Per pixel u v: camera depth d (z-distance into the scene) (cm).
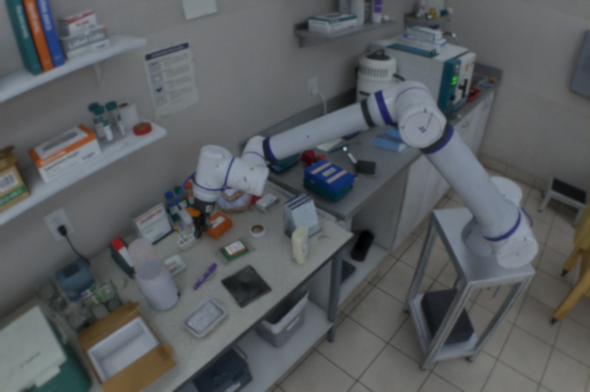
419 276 187.2
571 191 261.3
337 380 178.5
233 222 148.6
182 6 116.9
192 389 103.2
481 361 180.5
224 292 121.1
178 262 131.4
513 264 114.0
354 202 150.7
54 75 76.6
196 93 140.4
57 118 101.2
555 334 187.6
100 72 105.5
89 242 130.3
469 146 285.8
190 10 119.8
